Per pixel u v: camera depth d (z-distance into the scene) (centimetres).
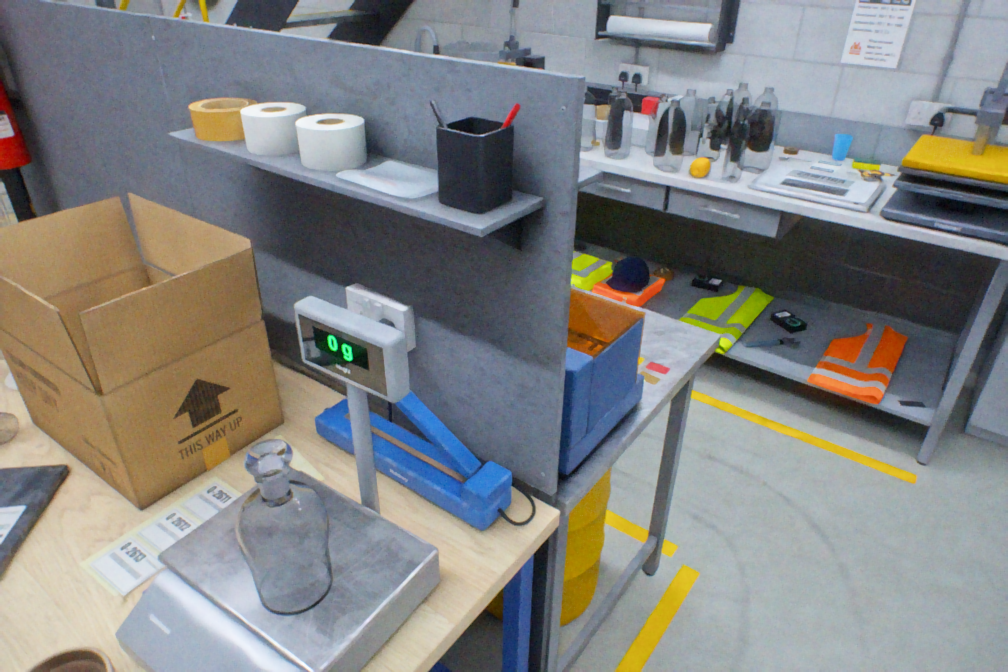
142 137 151.4
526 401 110.1
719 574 208.6
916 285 293.5
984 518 230.5
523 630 128.4
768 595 202.2
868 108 277.2
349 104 106.8
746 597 201.4
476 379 115.5
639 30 310.5
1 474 118.9
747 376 302.9
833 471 249.7
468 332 111.8
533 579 129.5
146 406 108.8
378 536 96.9
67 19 150.1
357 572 91.4
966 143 229.4
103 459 114.5
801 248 316.8
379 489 119.6
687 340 165.4
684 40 301.0
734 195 249.1
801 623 194.1
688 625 192.9
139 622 89.9
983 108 209.4
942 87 259.6
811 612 197.3
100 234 134.1
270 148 105.5
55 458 125.3
